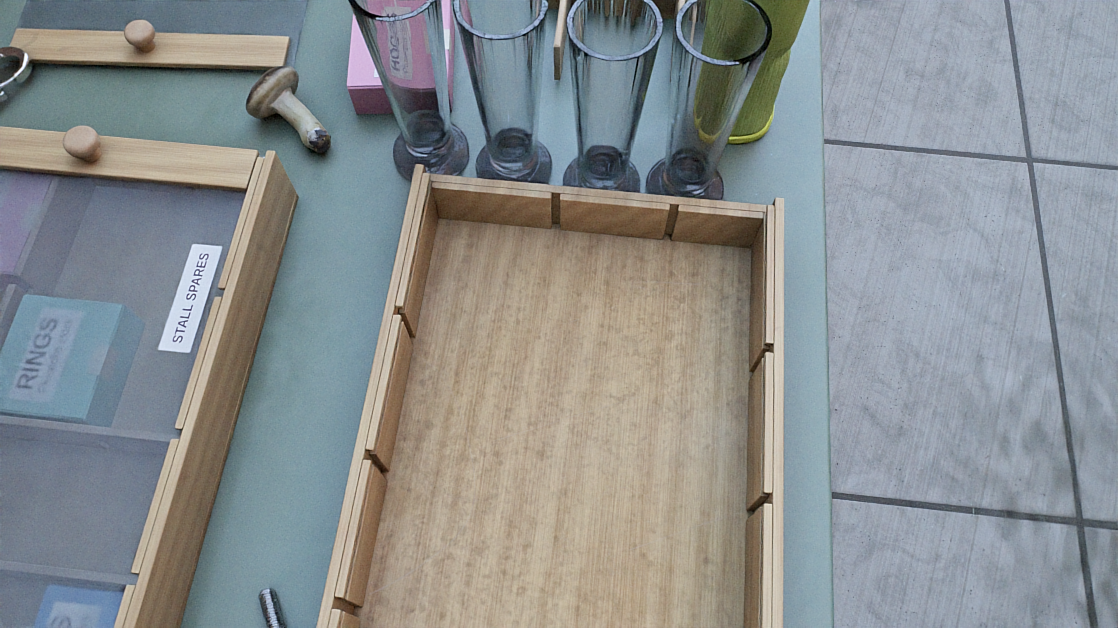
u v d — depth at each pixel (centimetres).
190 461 39.8
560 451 43.5
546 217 47.7
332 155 51.5
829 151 143.3
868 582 114.6
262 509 42.7
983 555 116.1
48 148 46.3
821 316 47.1
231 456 43.9
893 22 155.0
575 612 40.3
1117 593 114.0
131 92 53.5
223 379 42.5
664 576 40.9
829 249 135.5
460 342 45.9
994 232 136.9
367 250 48.8
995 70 150.5
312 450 44.0
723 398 44.6
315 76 54.0
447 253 48.2
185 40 54.2
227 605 40.9
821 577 41.4
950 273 133.8
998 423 123.7
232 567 41.6
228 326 42.4
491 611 40.3
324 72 54.1
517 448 43.5
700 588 40.7
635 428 44.0
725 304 46.9
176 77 54.0
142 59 53.6
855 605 113.4
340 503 42.9
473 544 41.5
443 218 49.0
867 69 150.5
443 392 44.8
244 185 45.3
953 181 140.9
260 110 50.3
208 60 53.6
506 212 47.6
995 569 115.3
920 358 127.9
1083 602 113.6
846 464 121.3
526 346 45.8
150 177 45.5
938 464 121.2
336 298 47.6
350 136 52.1
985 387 126.0
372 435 39.6
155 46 54.0
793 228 49.4
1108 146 143.7
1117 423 123.7
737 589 40.7
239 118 52.7
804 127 52.4
